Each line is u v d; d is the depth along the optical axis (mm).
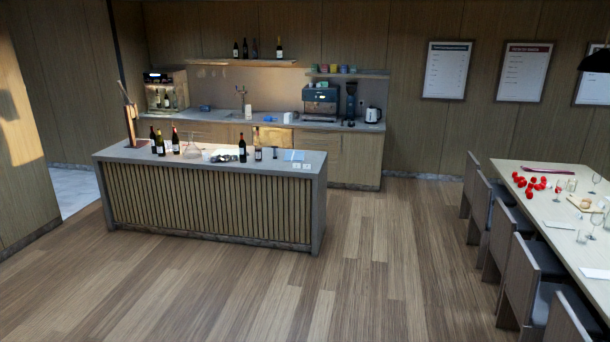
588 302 3129
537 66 4662
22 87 3700
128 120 3916
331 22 4974
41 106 5522
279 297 3180
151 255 3737
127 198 3973
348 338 2773
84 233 4114
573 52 4544
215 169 3576
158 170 3773
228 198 3713
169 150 3877
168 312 3013
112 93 5197
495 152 5180
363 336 2791
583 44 4492
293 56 5244
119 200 4006
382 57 5011
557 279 2772
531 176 3752
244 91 5395
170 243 3937
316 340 2756
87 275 3443
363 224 4312
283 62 5002
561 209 3102
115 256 3719
